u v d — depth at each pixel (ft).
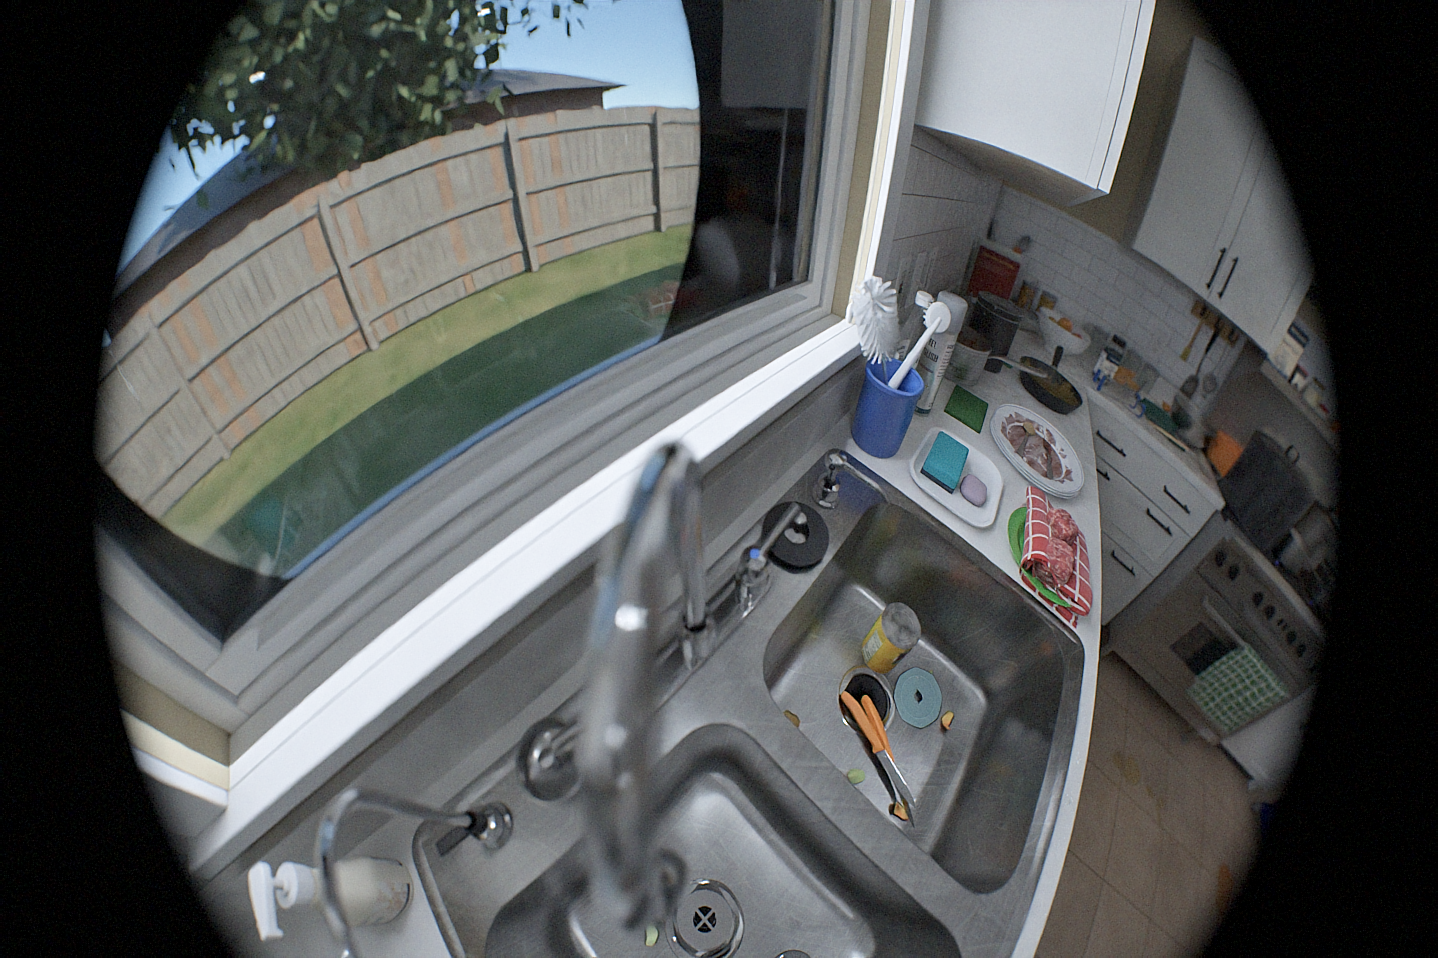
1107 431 3.097
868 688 1.917
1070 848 2.322
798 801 1.104
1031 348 3.550
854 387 2.245
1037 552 1.430
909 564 1.937
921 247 2.260
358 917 0.457
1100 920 1.634
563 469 1.152
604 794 0.266
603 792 0.267
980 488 1.838
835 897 1.196
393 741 0.754
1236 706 1.562
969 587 1.663
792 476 1.980
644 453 1.210
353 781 0.644
